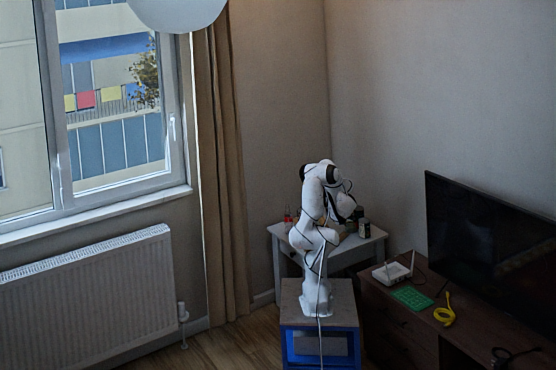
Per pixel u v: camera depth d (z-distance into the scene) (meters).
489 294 2.618
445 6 2.855
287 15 3.609
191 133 3.332
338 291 2.993
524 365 2.320
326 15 3.723
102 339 3.013
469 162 2.826
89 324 2.976
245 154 3.512
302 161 3.719
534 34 2.449
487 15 2.645
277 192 3.638
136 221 3.198
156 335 3.152
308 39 3.694
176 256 3.325
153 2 1.186
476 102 2.751
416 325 2.703
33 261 2.944
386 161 3.361
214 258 3.218
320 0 3.724
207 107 3.162
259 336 3.333
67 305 2.917
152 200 3.207
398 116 3.233
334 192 3.146
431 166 3.052
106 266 2.999
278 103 3.609
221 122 3.186
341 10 3.582
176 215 3.313
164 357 3.217
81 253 2.981
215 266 3.219
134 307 3.084
